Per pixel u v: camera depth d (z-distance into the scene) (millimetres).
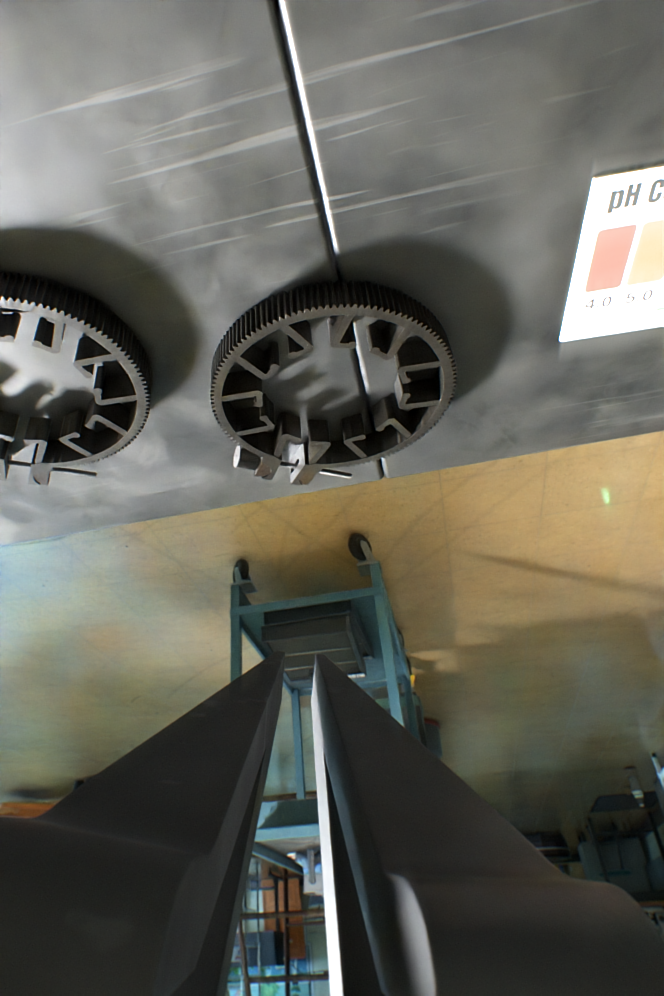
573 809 6555
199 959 83
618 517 2181
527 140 207
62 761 4322
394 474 345
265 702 102
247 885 8535
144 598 2505
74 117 196
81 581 2377
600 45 186
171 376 282
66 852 57
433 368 285
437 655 3098
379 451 308
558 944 52
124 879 54
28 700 3358
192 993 80
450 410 307
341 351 275
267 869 9443
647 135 207
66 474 333
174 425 307
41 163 206
